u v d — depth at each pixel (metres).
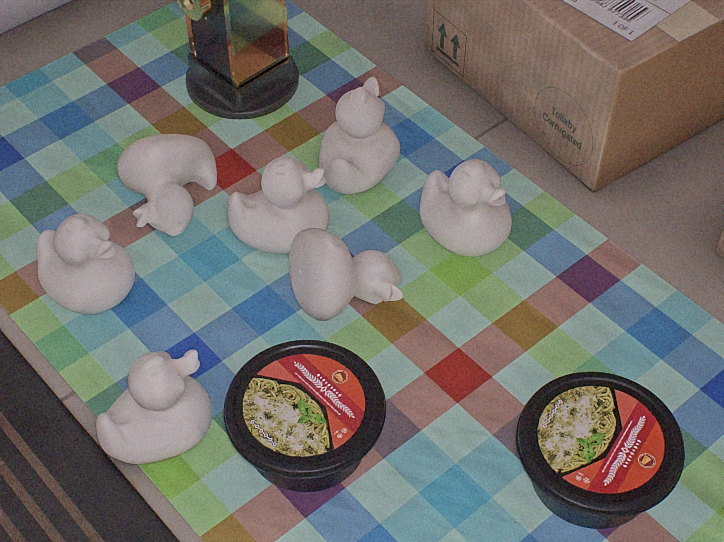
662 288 1.001
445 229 1.004
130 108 1.145
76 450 0.898
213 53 1.112
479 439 0.905
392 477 0.884
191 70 1.154
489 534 0.854
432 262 1.019
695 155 1.104
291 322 0.978
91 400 0.929
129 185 1.033
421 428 0.912
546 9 1.018
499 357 0.955
